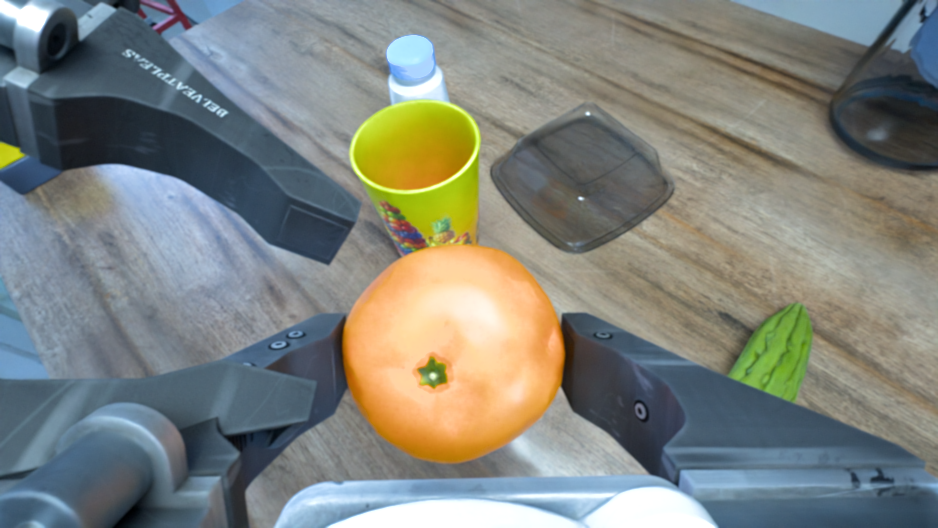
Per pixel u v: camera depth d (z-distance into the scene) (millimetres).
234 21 597
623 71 476
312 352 120
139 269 392
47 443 69
